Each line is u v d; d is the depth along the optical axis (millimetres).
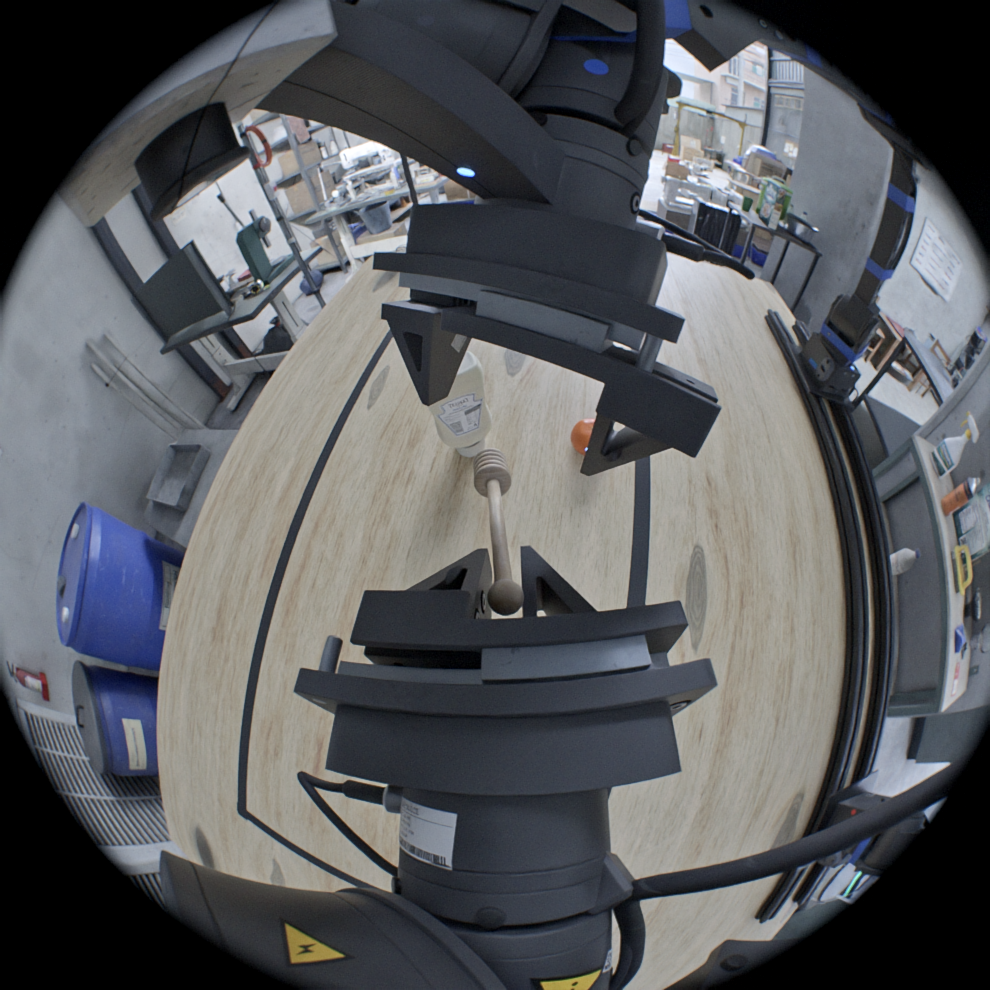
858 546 286
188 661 333
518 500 407
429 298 139
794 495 363
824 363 363
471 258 83
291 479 462
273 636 353
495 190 67
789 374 464
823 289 1124
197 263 766
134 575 613
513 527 392
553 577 115
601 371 82
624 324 73
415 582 373
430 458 448
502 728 60
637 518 380
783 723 237
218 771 249
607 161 58
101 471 1011
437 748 57
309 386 557
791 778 193
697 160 5327
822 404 392
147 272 957
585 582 354
